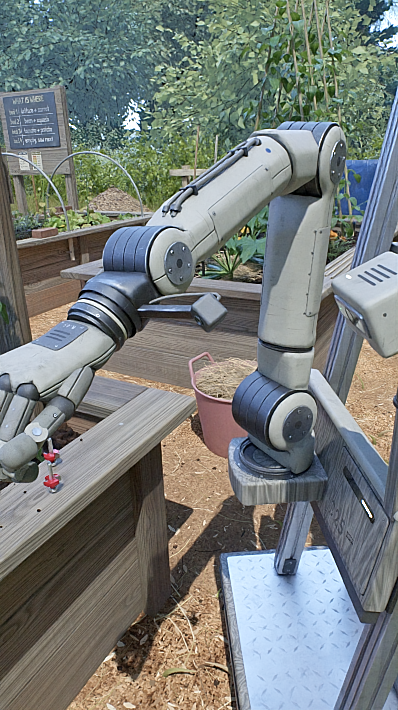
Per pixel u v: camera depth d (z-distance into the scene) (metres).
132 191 11.574
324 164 0.698
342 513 0.796
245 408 0.879
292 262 0.766
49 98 5.522
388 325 0.502
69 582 1.045
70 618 1.068
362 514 0.730
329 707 0.932
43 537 0.818
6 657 0.916
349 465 0.791
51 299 4.046
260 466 0.914
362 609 0.712
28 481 0.401
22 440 0.356
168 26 19.255
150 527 1.228
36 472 0.405
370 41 14.566
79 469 0.955
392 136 0.872
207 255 0.537
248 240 2.410
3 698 0.927
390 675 0.756
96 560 1.119
